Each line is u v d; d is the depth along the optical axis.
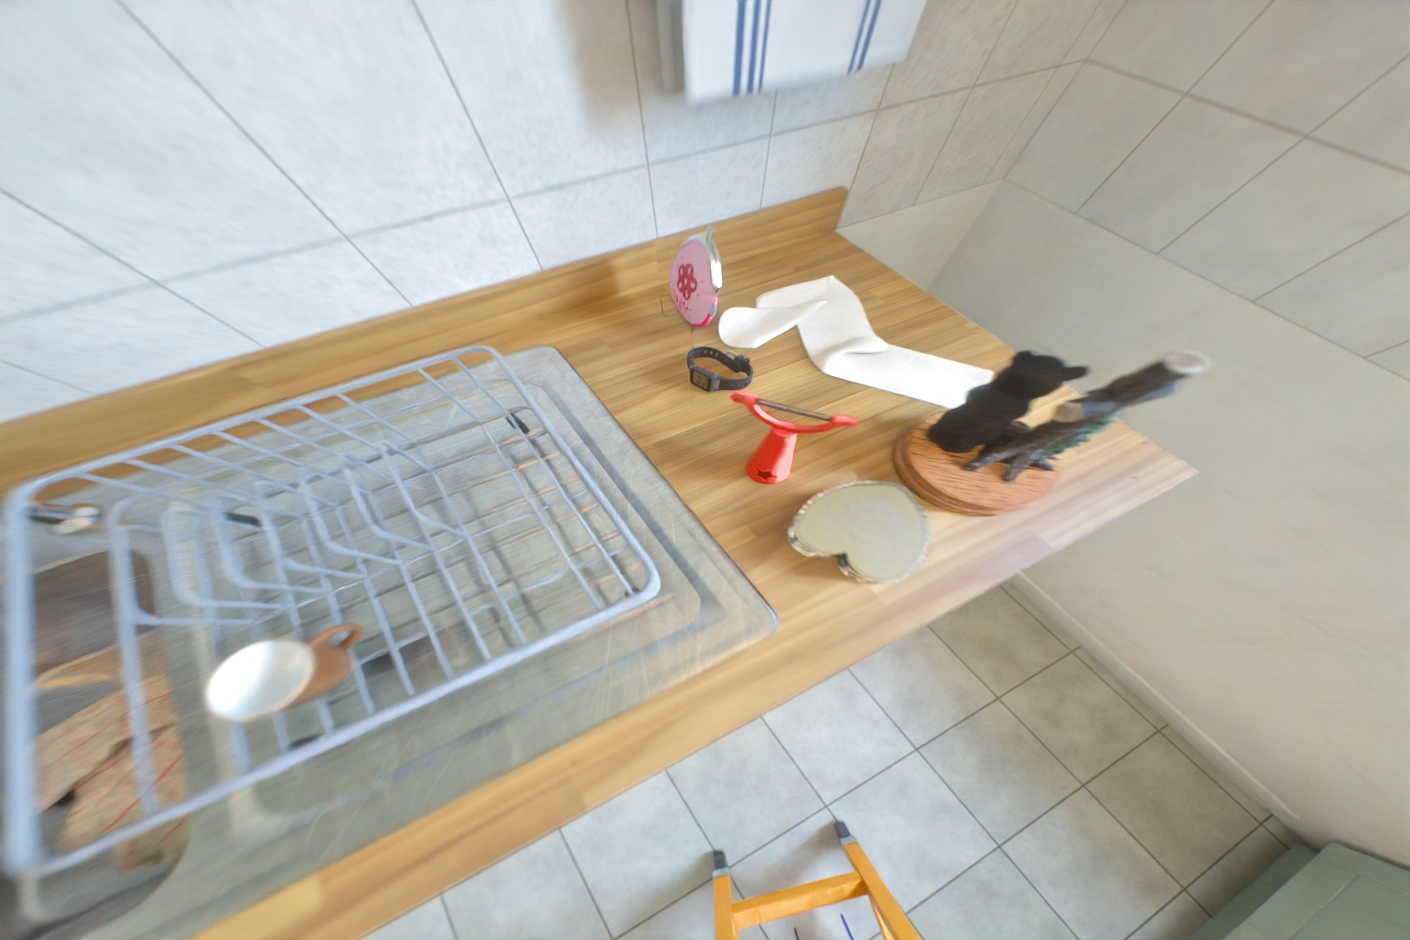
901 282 0.523
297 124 0.274
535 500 0.386
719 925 0.730
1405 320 0.442
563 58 0.301
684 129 0.381
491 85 0.298
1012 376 0.279
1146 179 0.531
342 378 0.443
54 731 0.416
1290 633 0.716
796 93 0.396
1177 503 0.736
